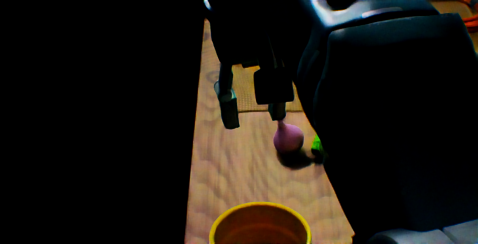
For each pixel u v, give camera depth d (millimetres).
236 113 663
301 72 352
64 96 2743
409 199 283
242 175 1026
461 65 318
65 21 3193
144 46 3008
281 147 1039
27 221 2223
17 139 2545
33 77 2851
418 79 312
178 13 3217
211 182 1016
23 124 2613
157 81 2805
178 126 2582
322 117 332
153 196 2303
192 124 2589
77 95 2746
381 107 304
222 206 978
